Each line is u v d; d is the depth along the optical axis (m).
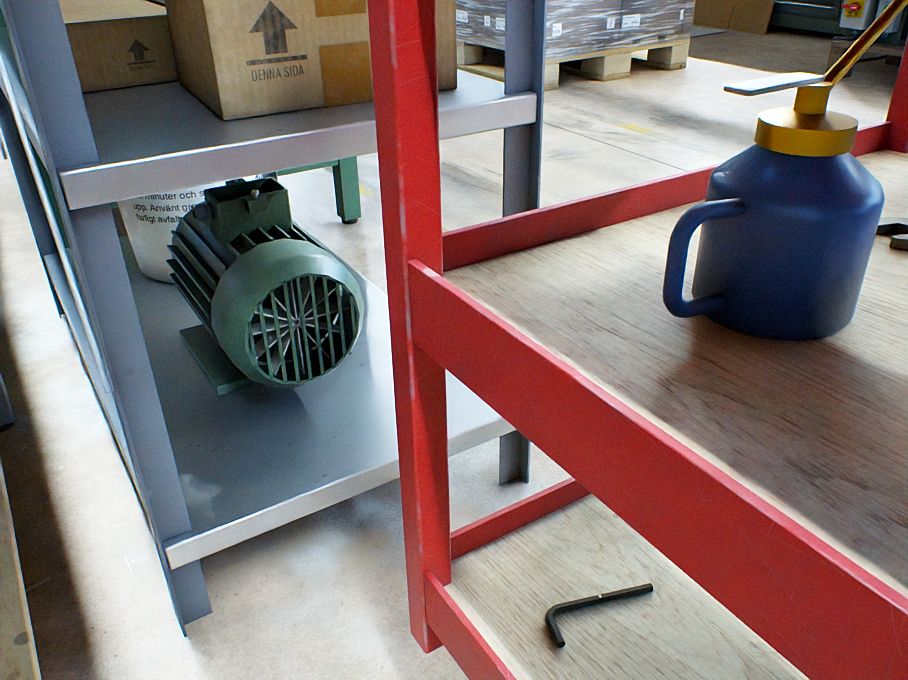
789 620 0.276
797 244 0.393
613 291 0.477
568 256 0.524
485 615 0.587
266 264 0.877
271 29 0.677
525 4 0.735
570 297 0.471
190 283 1.004
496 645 0.563
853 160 0.402
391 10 0.393
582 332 0.434
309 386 1.009
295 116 0.704
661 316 0.449
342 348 0.955
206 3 0.643
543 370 0.367
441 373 0.515
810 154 0.390
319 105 0.727
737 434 0.351
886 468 0.329
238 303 0.869
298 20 0.684
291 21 0.682
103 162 0.591
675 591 0.604
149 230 1.233
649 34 3.144
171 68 0.836
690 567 0.315
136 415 0.698
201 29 0.672
